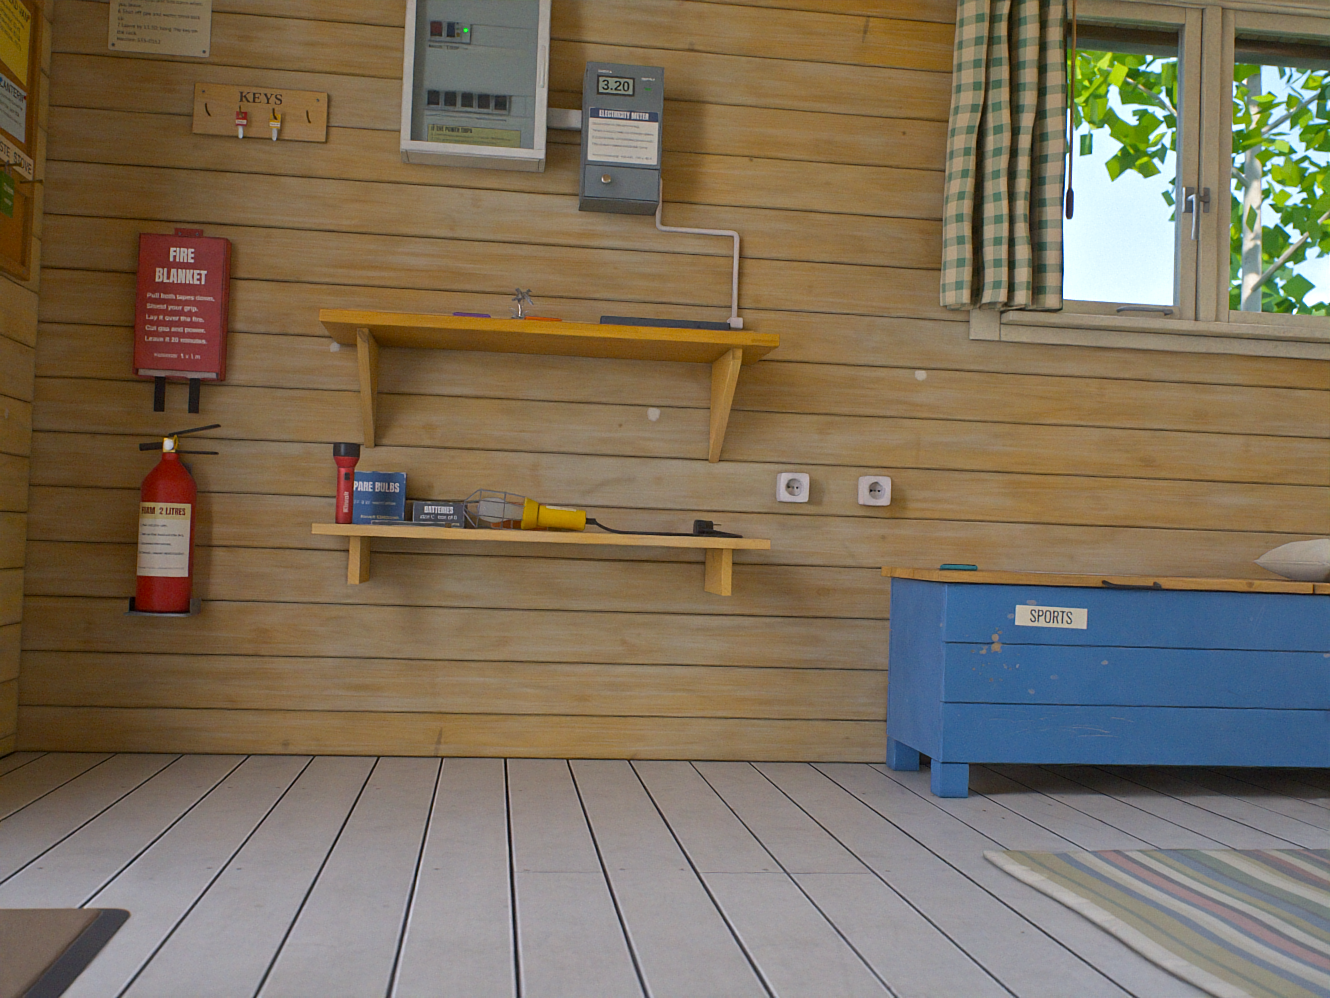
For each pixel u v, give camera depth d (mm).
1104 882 1923
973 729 2594
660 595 2923
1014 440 3039
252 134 2822
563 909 1714
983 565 3020
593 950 1547
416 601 2854
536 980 1435
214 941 1531
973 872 1991
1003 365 3041
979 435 3028
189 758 2737
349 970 1446
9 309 2609
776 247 2979
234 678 2800
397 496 2765
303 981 1406
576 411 2910
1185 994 1464
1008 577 2600
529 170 2902
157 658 2781
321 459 2837
